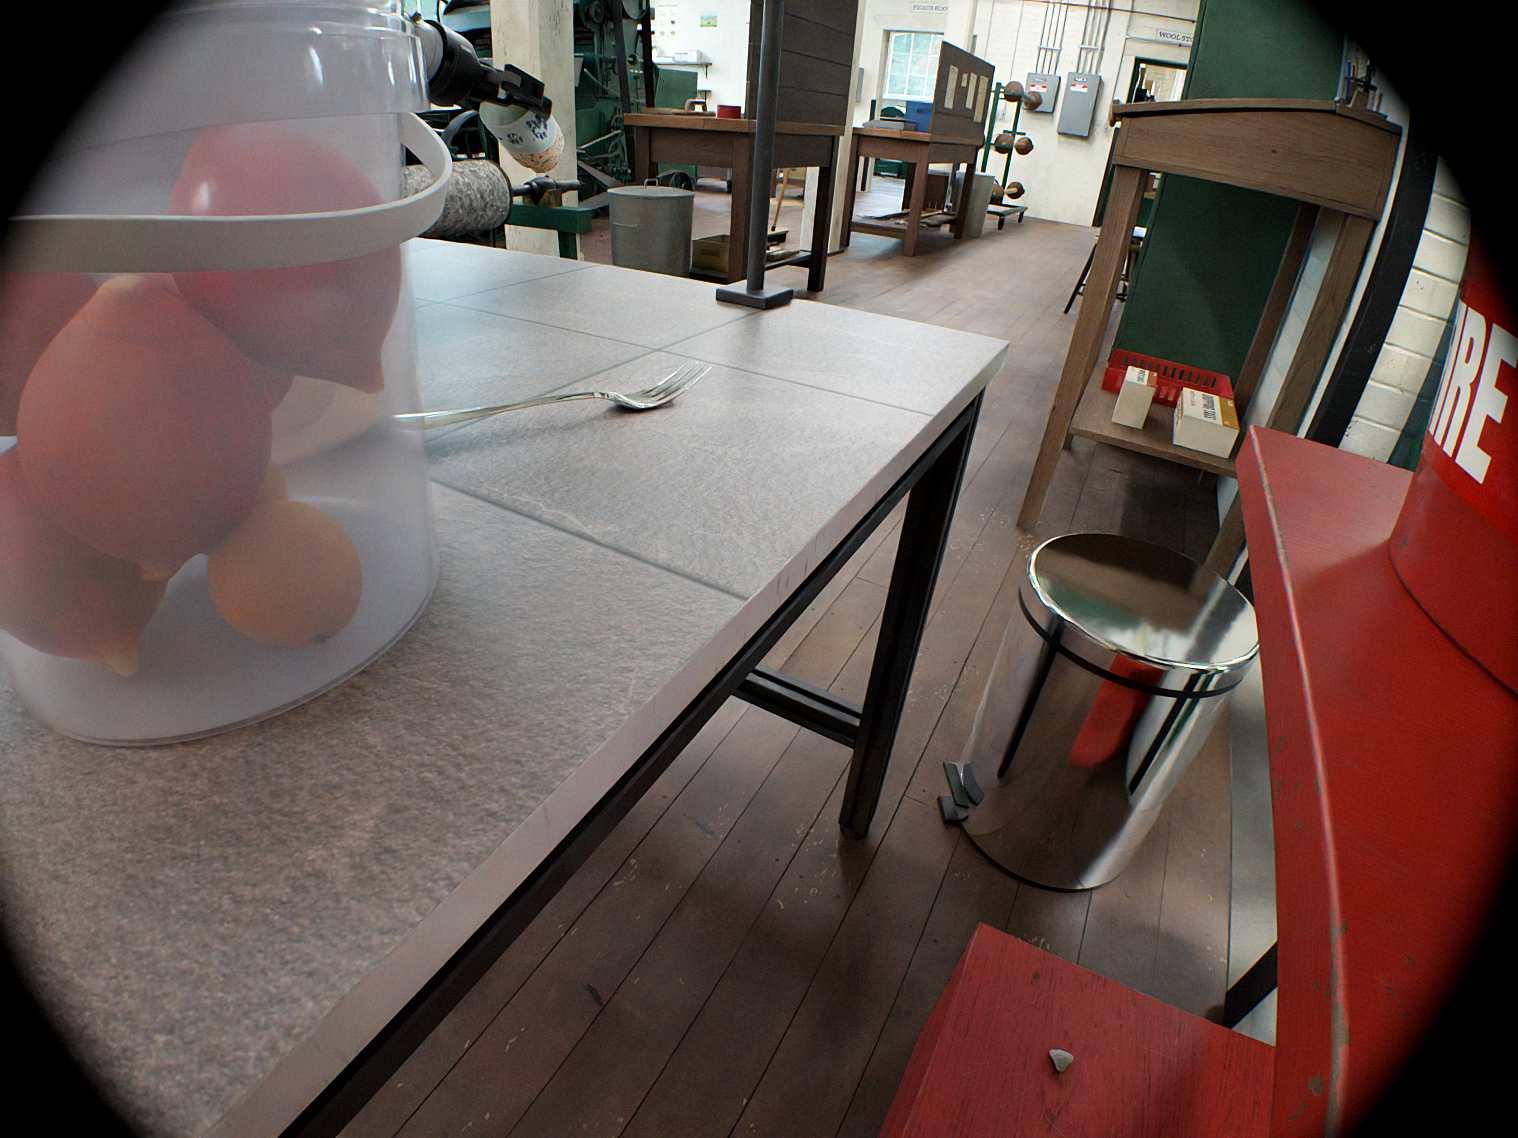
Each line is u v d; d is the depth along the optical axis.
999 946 0.636
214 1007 0.146
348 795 0.199
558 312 0.650
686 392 0.490
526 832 0.201
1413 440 1.219
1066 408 1.673
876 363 0.572
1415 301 1.114
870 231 5.462
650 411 0.457
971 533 1.834
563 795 0.212
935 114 4.813
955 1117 0.513
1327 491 0.360
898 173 13.487
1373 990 0.134
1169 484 2.183
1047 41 8.062
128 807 0.187
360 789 0.202
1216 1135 0.492
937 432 0.507
